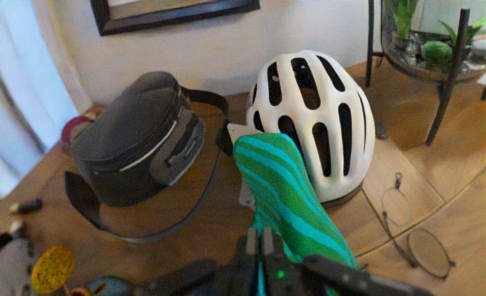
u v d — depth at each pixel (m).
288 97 0.214
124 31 0.338
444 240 0.078
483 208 0.085
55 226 0.097
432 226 0.094
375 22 0.468
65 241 0.086
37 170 0.161
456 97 0.250
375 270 0.077
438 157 0.166
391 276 0.069
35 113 0.560
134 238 0.098
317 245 0.071
